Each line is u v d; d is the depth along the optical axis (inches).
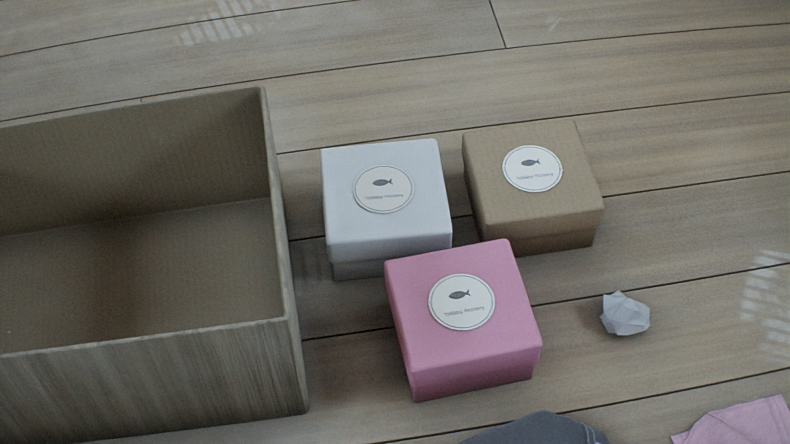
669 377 36.86
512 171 39.20
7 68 47.16
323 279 39.66
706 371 36.96
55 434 34.70
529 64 46.48
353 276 39.42
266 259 40.01
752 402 36.03
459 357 34.48
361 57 46.85
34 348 37.64
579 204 38.28
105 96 45.76
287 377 33.74
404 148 40.00
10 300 38.95
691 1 49.23
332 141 43.83
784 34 47.90
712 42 47.44
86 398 32.86
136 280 39.48
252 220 41.15
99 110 36.11
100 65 47.00
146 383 32.63
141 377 32.26
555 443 34.70
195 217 41.28
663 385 36.67
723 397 36.29
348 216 38.08
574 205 38.25
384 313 38.72
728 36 47.72
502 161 39.55
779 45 47.41
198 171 39.76
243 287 39.25
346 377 37.13
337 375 37.18
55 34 48.47
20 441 34.80
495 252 37.03
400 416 36.17
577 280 39.48
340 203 38.44
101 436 35.30
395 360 37.52
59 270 39.80
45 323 38.31
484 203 38.32
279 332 31.31
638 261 39.96
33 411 33.09
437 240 37.86
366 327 38.37
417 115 44.65
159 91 45.84
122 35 48.21
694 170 42.69
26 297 39.03
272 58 46.93
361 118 44.59
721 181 42.34
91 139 37.17
